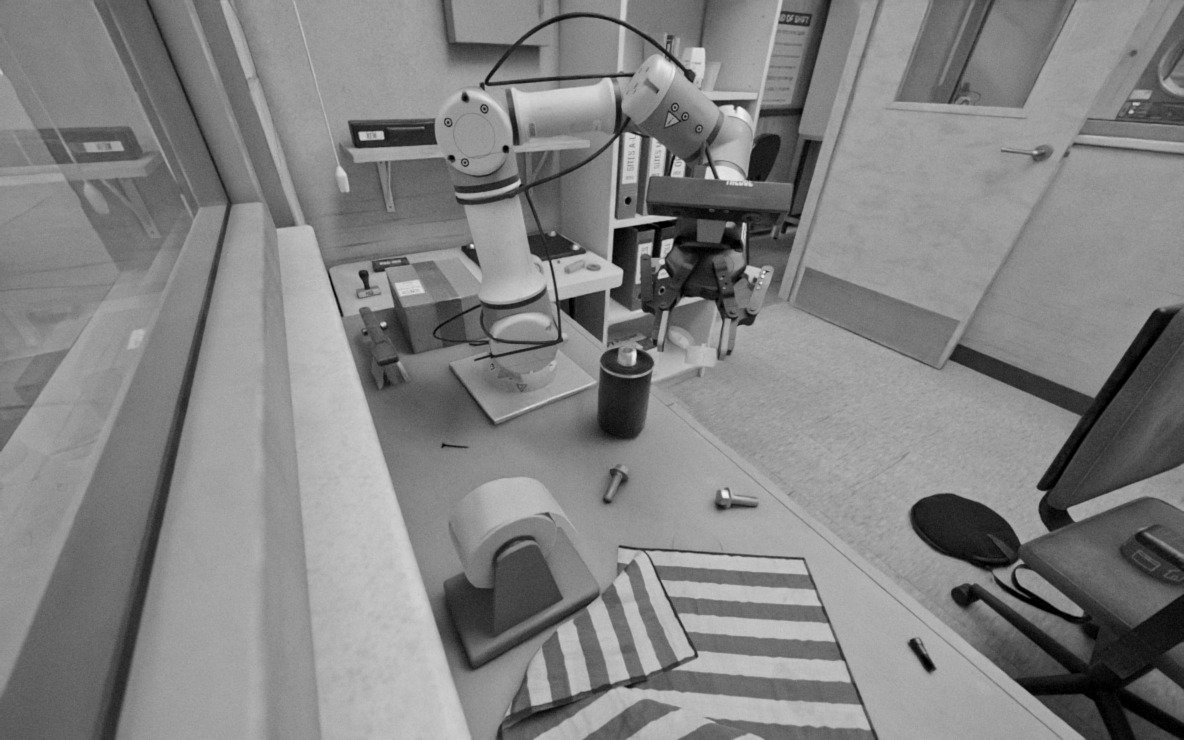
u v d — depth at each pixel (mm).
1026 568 1385
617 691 387
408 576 188
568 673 395
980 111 1899
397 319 978
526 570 384
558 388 759
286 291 422
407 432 676
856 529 1498
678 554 510
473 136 435
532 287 551
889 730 377
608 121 554
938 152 2060
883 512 1558
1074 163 1835
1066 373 2030
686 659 418
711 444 665
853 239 2485
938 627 450
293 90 1196
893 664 420
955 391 2169
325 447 250
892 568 1381
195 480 164
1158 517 990
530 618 428
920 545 1451
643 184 1536
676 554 510
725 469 623
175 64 419
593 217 1573
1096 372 1946
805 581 486
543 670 395
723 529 541
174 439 176
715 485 599
